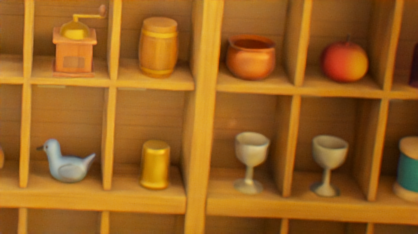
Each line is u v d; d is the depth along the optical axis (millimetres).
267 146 531
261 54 513
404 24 541
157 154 531
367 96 517
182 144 555
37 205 532
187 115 540
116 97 553
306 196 539
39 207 532
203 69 509
